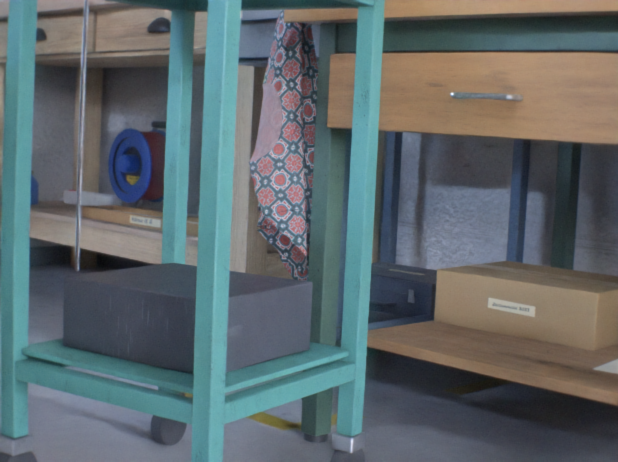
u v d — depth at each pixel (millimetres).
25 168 1456
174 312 1393
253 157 1877
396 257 2881
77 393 1408
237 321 1416
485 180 2661
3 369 1483
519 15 1514
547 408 2159
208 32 1252
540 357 1739
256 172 1865
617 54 1369
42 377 1442
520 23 1523
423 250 2813
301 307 1546
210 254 1270
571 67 1420
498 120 1511
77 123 3787
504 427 2007
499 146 2625
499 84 1507
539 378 1608
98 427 1879
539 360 1716
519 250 2459
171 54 1729
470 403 2179
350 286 1577
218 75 1248
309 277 1849
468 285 1973
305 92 1871
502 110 1505
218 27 1243
